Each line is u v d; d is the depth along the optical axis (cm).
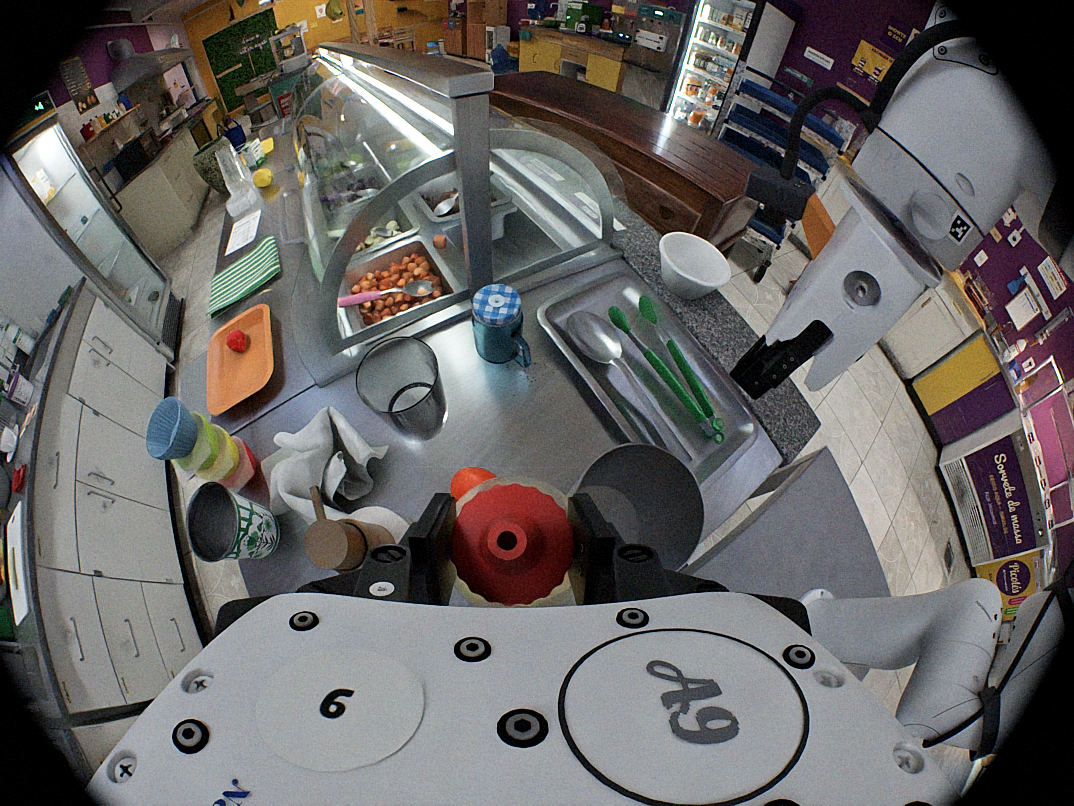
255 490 33.1
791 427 39.2
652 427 38.7
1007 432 65.4
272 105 287.9
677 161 81.2
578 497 11.9
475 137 23.1
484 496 11.0
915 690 9.5
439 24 435.3
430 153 63.9
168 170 137.6
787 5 77.5
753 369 21.7
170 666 53.7
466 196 28.3
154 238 164.8
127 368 92.1
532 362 41.6
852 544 38.9
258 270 47.1
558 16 268.4
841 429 141.2
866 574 36.4
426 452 36.5
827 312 12.2
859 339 11.3
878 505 123.1
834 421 143.0
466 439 37.3
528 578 9.8
